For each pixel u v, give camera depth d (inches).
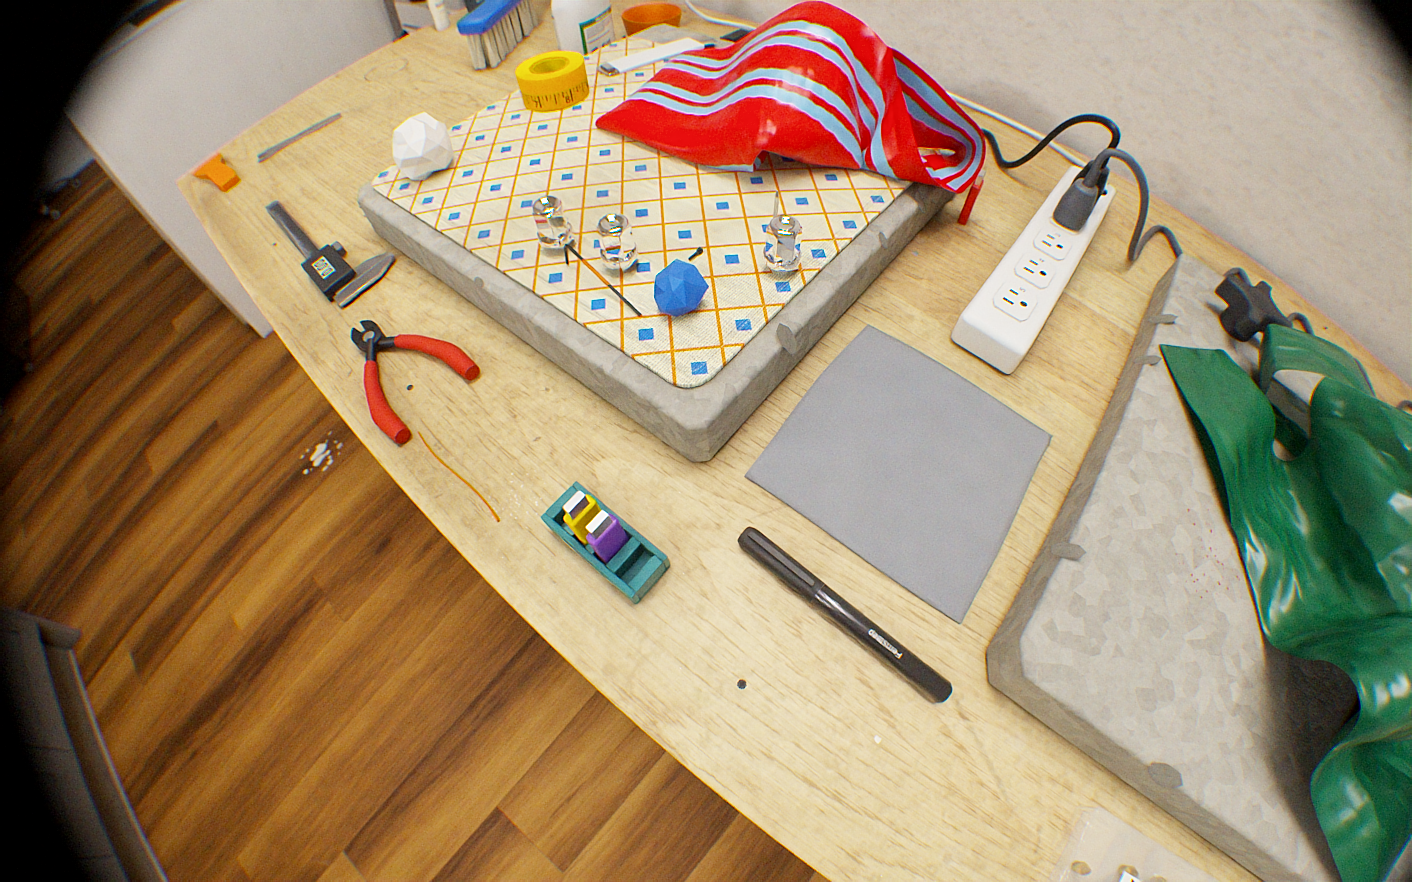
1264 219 16.47
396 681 38.47
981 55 19.69
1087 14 15.71
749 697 10.25
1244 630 9.13
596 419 12.97
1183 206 18.63
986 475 12.43
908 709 10.18
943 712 10.15
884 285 15.25
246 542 42.89
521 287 12.61
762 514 11.98
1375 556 7.74
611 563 10.66
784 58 12.93
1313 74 11.72
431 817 34.12
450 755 36.30
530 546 11.49
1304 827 7.25
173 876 28.67
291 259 15.82
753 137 12.84
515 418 12.93
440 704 37.95
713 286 12.48
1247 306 11.91
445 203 14.01
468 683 38.82
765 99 12.86
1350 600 8.11
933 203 15.65
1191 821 8.47
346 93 21.80
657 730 9.92
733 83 14.03
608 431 12.82
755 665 10.53
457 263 13.06
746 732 9.95
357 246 15.97
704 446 11.73
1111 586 9.58
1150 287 15.99
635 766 36.80
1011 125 20.09
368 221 16.58
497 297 12.63
